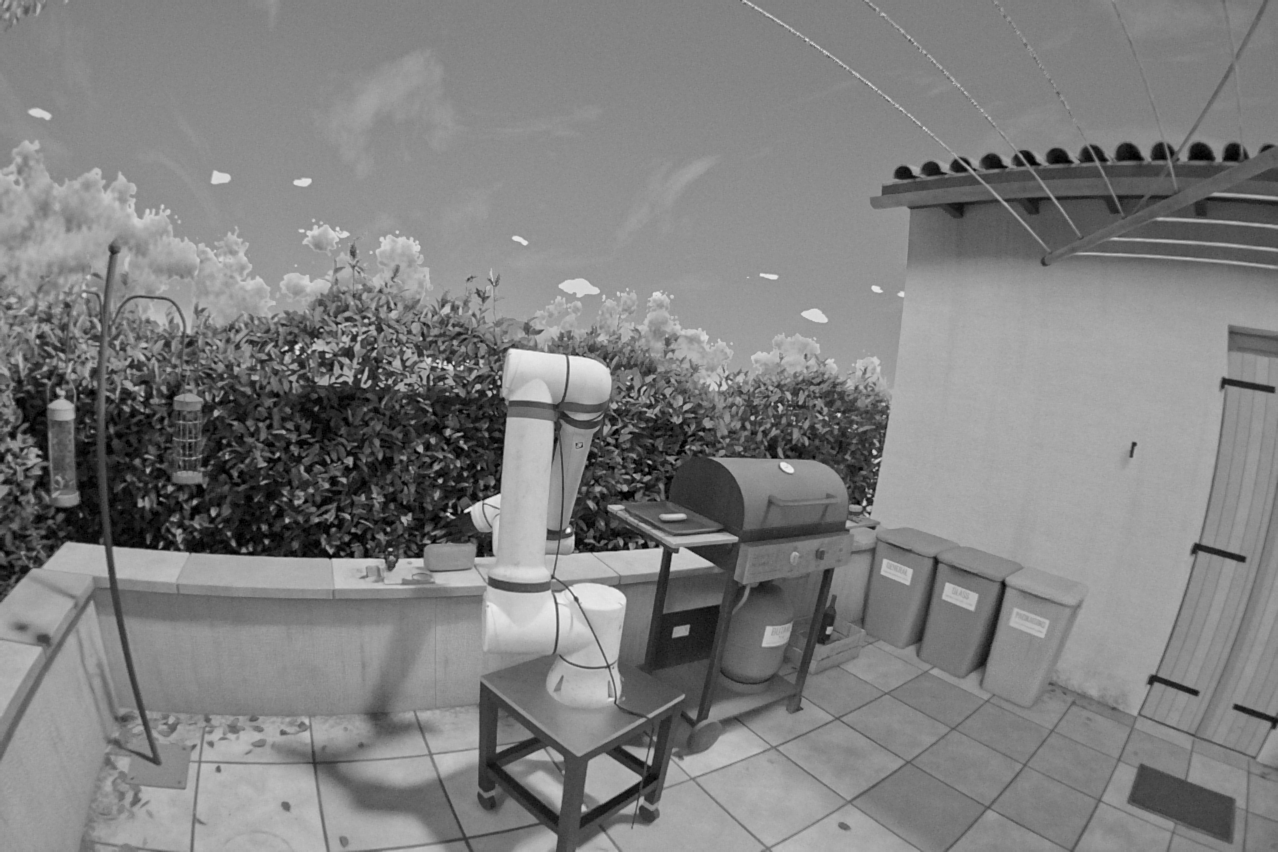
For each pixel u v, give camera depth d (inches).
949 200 106.18
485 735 53.58
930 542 112.19
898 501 134.88
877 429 142.93
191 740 49.60
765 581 74.53
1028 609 85.09
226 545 74.14
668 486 114.86
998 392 112.11
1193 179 55.98
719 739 76.61
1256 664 49.33
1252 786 36.32
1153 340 78.61
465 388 88.40
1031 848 45.55
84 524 58.62
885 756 71.74
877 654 108.39
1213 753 50.37
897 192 121.84
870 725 80.95
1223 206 60.48
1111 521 85.45
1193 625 64.76
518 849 49.77
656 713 52.20
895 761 70.21
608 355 103.05
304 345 72.93
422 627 71.75
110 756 39.32
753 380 135.63
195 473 45.26
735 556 70.60
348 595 64.69
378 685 69.18
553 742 46.20
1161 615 71.75
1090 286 91.29
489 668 77.98
